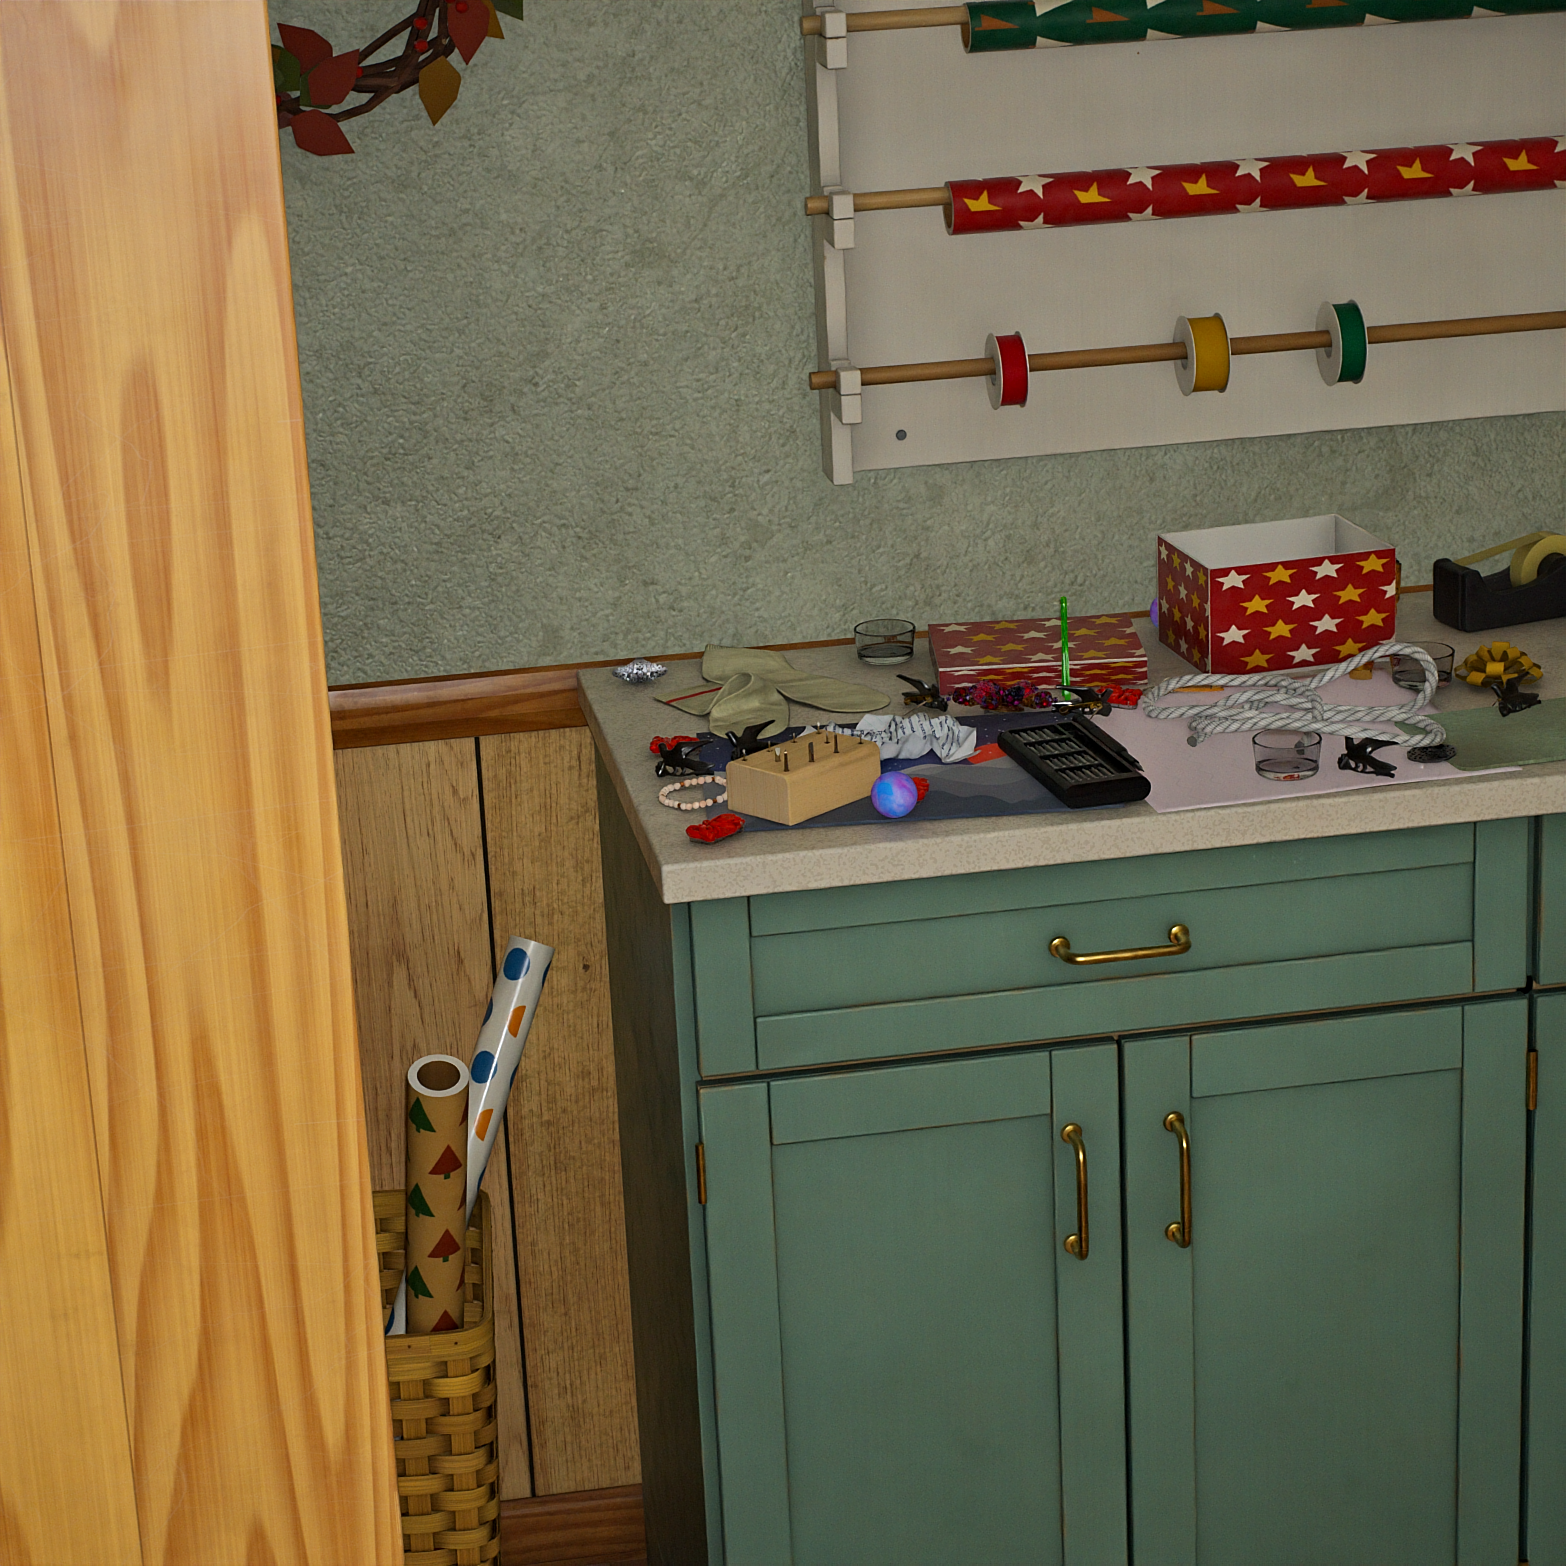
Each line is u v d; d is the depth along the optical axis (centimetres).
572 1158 349.5
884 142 322.3
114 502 139.0
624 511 331.5
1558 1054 302.5
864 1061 294.5
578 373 327.0
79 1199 147.1
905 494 335.4
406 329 323.3
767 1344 298.4
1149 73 324.4
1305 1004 297.3
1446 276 334.6
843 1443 302.9
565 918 342.2
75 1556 151.7
